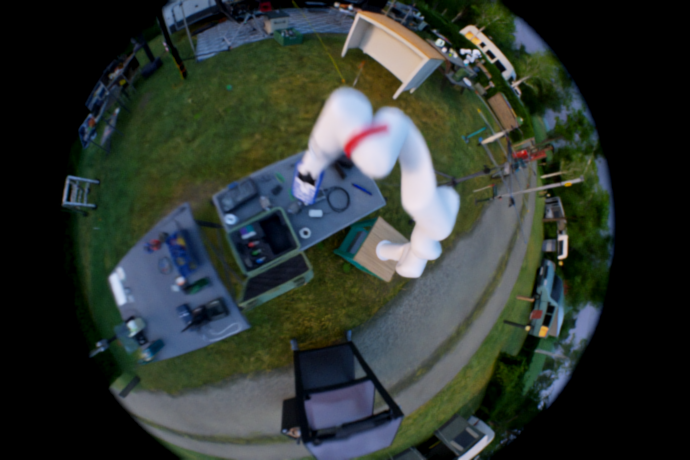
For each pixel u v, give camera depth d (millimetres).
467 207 2065
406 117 1870
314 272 1430
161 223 533
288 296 1355
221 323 587
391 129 226
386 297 1594
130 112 731
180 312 507
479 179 2269
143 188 968
